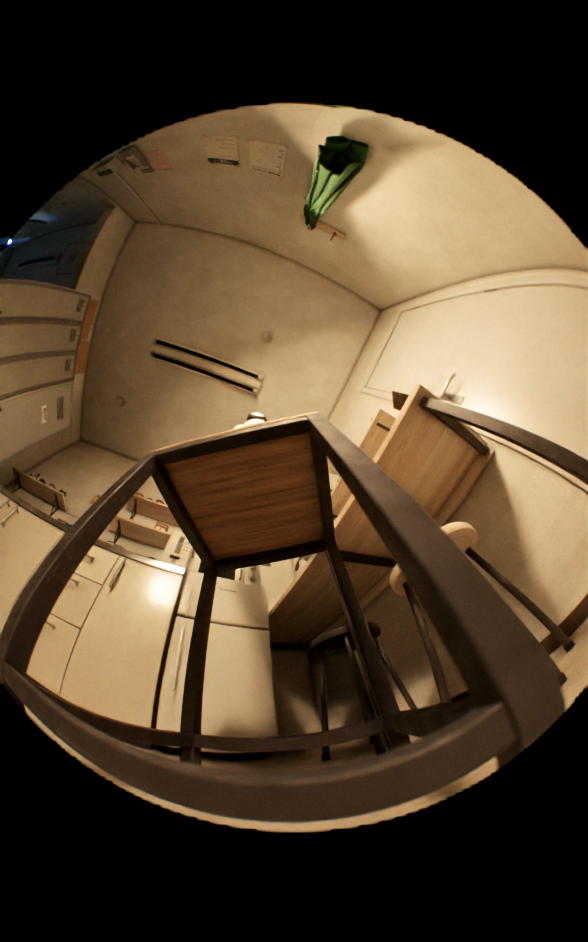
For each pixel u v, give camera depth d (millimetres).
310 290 1756
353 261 1271
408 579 112
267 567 1862
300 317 1876
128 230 1048
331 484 1850
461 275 818
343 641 634
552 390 420
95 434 2046
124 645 513
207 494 461
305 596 923
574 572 249
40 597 97
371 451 1308
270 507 500
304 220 938
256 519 511
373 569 898
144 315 1607
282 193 710
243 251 1484
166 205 843
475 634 56
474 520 645
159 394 2010
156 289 1510
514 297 539
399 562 122
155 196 685
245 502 484
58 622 406
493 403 671
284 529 538
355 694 742
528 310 480
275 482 471
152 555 1412
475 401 761
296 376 2150
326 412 2373
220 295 1669
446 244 655
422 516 125
